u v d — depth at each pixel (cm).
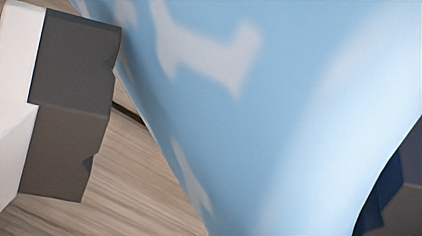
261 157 9.2
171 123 11.3
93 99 10.7
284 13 8.5
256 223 9.8
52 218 37.3
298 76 8.4
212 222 11.6
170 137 11.7
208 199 11.1
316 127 8.4
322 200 9.0
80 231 38.0
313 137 8.5
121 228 38.1
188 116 10.6
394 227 12.0
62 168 11.3
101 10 12.4
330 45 8.0
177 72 10.5
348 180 8.8
